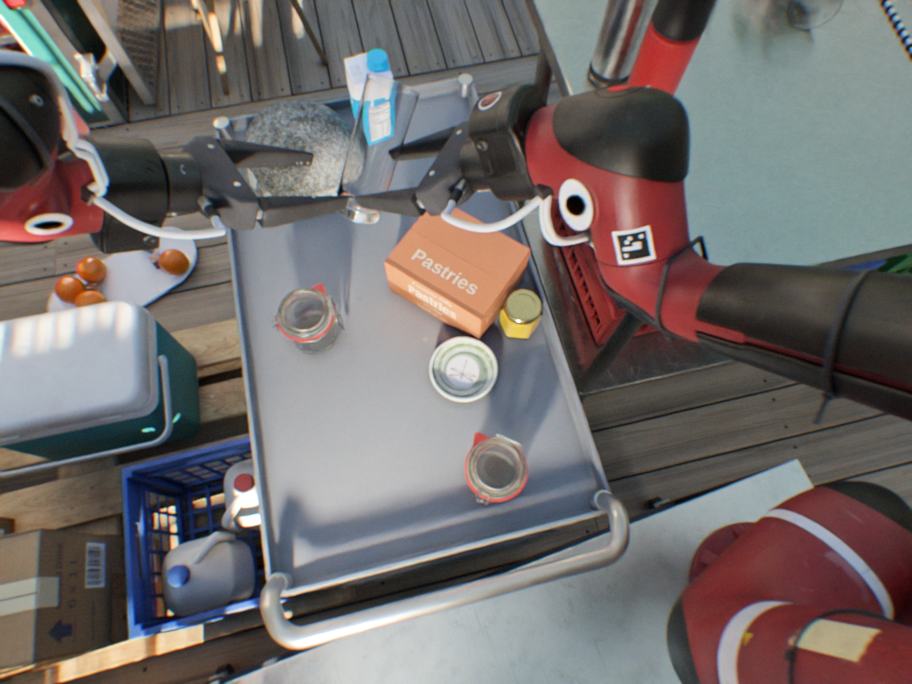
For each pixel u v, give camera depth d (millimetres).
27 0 1597
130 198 496
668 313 493
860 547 534
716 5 1098
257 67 2169
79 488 1450
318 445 788
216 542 1198
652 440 1657
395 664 832
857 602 517
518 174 528
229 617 1345
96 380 1202
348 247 904
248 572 1315
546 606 863
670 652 562
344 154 902
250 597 1344
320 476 772
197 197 548
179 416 1385
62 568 1022
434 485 770
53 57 1785
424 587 1506
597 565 653
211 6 1813
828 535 545
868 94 1019
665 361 1490
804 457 1644
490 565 1528
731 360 1494
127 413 1229
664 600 867
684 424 1676
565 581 876
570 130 476
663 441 1656
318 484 768
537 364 835
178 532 1382
